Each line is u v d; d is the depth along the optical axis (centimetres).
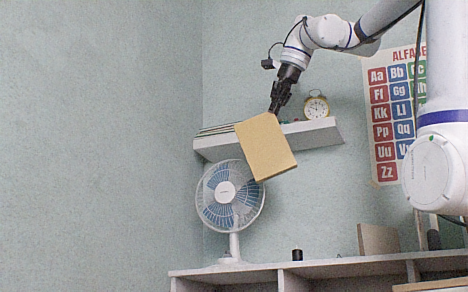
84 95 153.4
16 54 129.5
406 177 109.0
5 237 117.5
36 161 130.4
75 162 144.8
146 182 179.4
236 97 230.9
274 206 208.4
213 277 179.6
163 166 192.7
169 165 197.3
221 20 247.3
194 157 219.6
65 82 146.0
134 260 165.2
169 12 217.9
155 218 181.5
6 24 127.8
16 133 125.5
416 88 117.3
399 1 147.6
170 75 209.8
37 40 137.6
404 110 200.3
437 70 107.5
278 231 204.6
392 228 169.5
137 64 185.9
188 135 217.3
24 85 130.5
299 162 210.2
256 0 243.2
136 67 184.9
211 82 238.5
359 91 209.8
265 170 169.4
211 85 238.0
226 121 229.1
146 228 174.9
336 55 218.7
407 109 200.0
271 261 201.9
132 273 163.0
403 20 212.1
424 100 198.6
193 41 237.5
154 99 193.9
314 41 164.2
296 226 202.4
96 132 156.3
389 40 211.7
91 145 153.0
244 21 242.1
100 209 152.4
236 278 184.2
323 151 207.7
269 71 228.6
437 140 101.8
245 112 226.8
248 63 234.1
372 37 160.3
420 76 202.1
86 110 153.3
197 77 235.6
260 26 237.8
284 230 203.8
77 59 152.9
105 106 162.9
